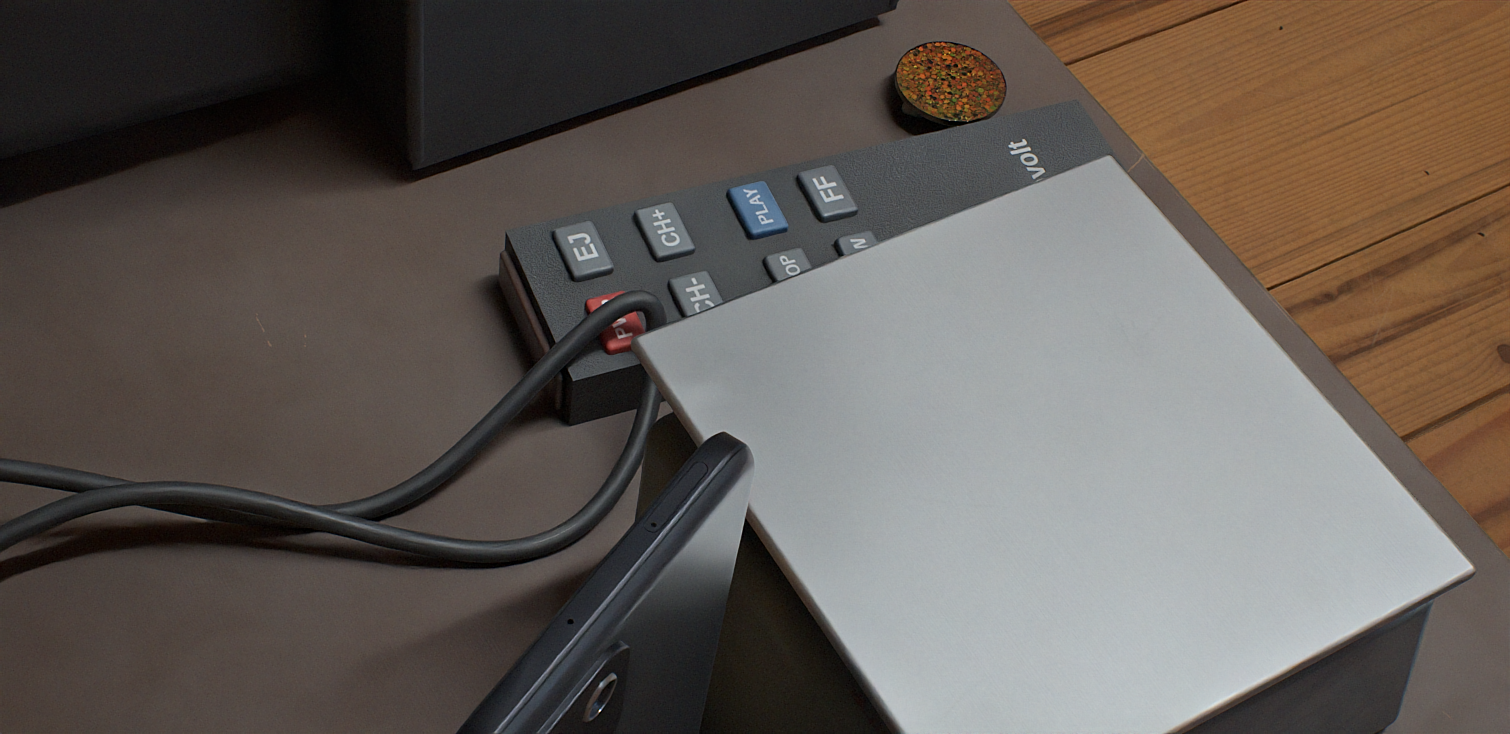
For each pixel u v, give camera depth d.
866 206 0.549
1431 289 1.435
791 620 0.401
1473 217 1.483
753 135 0.586
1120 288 0.433
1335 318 1.408
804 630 0.400
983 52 0.618
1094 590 0.386
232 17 0.522
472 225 0.554
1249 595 0.390
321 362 0.520
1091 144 0.573
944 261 0.432
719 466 0.317
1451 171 1.509
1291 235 1.451
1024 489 0.398
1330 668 0.417
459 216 0.555
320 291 0.534
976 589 0.383
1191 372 0.421
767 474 0.393
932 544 0.388
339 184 0.557
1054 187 0.448
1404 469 0.541
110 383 0.509
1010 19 0.629
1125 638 0.381
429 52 0.524
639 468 0.512
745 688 0.428
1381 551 0.400
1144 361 0.422
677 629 0.334
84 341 0.516
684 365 0.407
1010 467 0.401
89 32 0.502
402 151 0.557
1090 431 0.409
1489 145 1.531
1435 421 1.365
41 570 0.475
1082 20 1.562
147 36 0.512
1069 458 0.404
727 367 0.408
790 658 0.401
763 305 0.419
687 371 0.406
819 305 0.420
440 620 0.480
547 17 0.538
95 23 0.501
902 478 0.397
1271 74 1.550
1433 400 1.374
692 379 0.405
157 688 0.461
